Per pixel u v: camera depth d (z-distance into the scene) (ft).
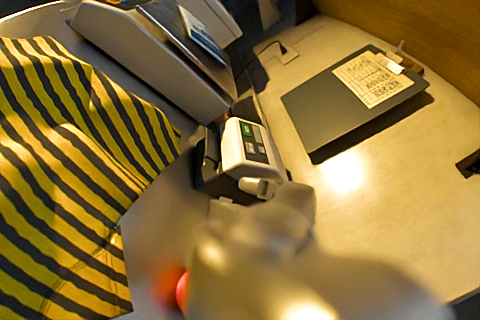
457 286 0.444
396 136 0.963
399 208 0.804
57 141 0.422
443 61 0.746
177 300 0.513
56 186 0.391
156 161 0.789
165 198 0.768
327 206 1.085
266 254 0.175
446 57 0.701
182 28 0.950
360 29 1.536
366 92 1.100
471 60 0.521
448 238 0.570
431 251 0.604
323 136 1.190
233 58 2.908
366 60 1.199
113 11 0.591
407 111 0.962
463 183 0.602
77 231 0.394
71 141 0.449
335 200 1.069
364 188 0.982
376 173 0.968
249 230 0.197
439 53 0.742
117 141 0.634
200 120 1.236
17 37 0.341
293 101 1.520
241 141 0.908
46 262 0.284
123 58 0.789
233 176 0.882
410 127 0.917
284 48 2.077
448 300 0.443
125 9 0.645
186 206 0.852
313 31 2.047
